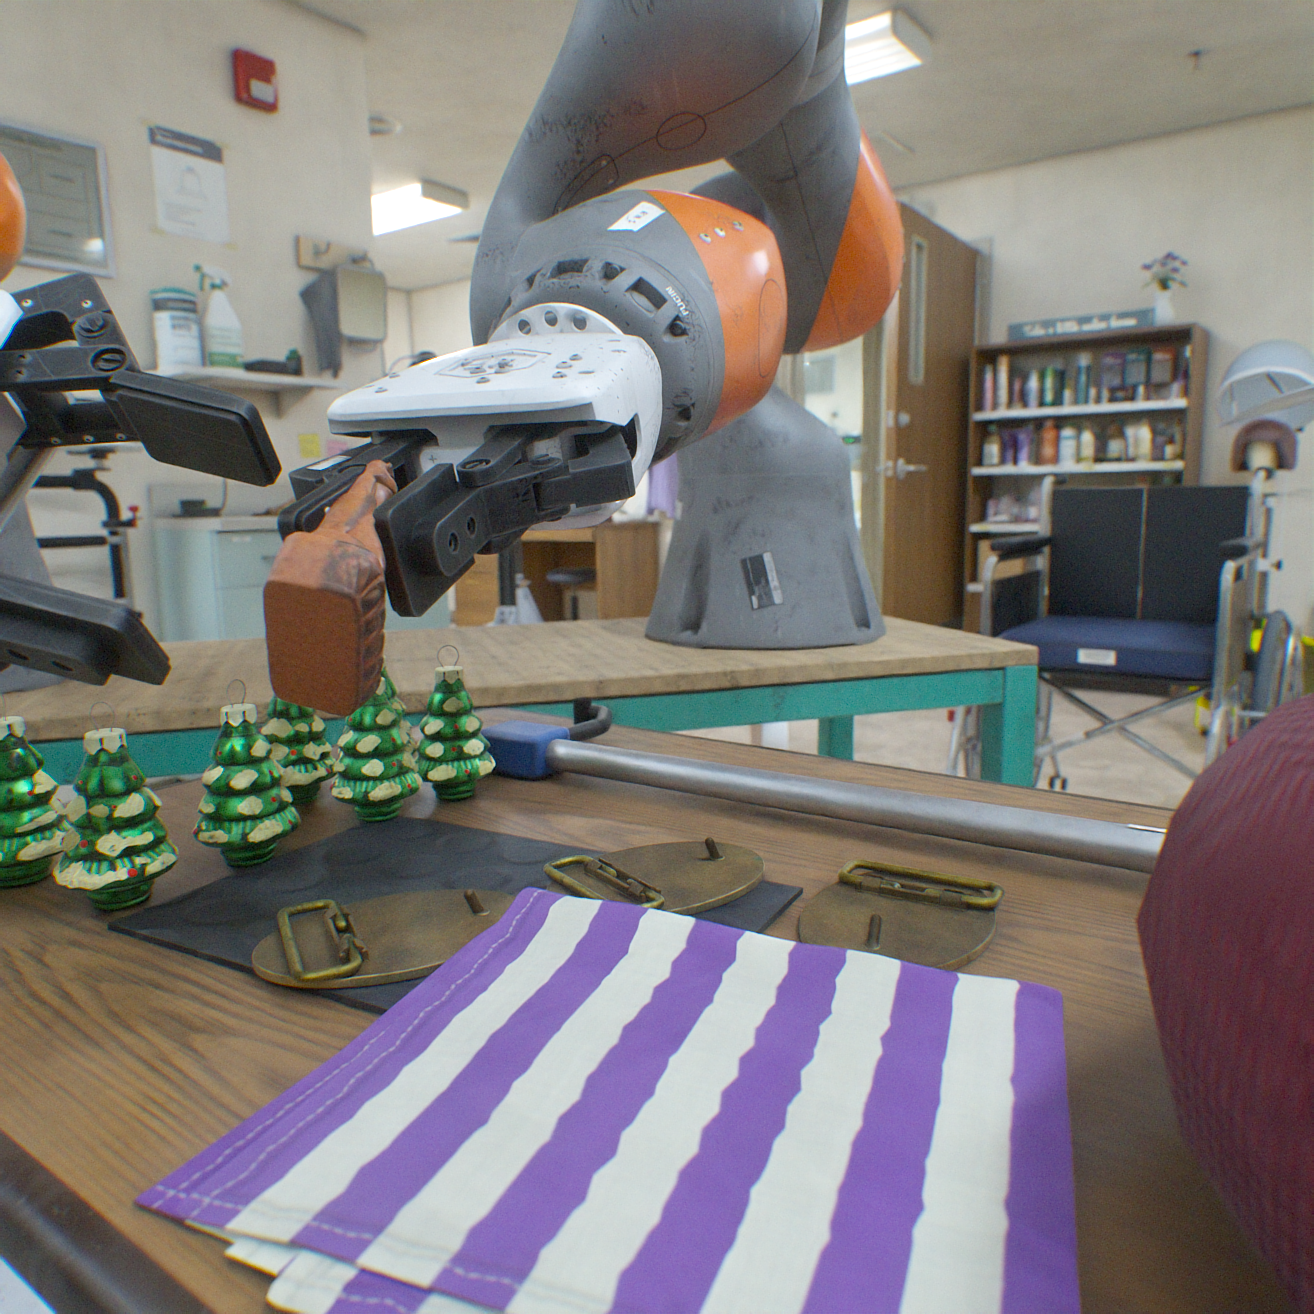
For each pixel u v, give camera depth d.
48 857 0.354
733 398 0.494
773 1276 0.166
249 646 0.987
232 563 2.670
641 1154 0.198
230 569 2.666
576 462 0.312
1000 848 0.377
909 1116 0.208
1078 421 4.613
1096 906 0.323
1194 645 1.987
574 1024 0.242
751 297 0.485
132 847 0.326
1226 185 4.166
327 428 3.247
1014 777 0.908
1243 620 2.198
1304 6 3.161
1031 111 3.993
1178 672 1.996
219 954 0.294
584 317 0.397
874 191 0.852
